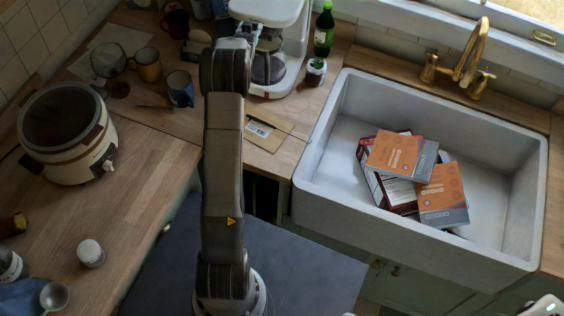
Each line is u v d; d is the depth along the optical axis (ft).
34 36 4.380
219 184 2.404
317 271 3.819
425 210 4.500
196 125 4.549
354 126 5.585
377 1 4.655
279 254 3.895
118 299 3.641
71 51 5.071
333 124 5.387
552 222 4.052
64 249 3.750
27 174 4.151
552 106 4.860
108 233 3.859
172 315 3.557
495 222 4.898
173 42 5.211
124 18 5.438
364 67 5.082
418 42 4.966
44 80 4.792
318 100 4.786
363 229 4.394
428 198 4.550
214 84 2.289
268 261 3.856
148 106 4.641
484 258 3.931
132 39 5.223
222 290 2.509
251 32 3.541
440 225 4.370
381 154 4.833
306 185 4.244
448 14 4.566
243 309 2.796
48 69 4.794
